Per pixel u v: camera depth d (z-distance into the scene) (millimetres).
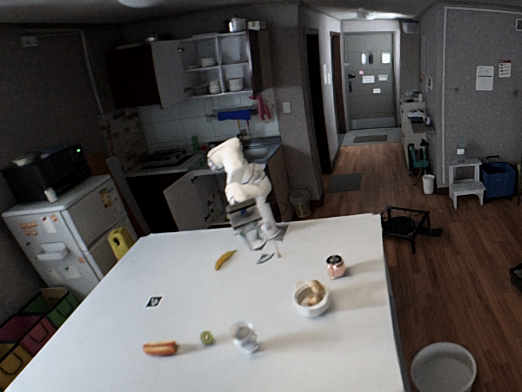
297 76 2785
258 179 1416
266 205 1398
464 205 3754
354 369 875
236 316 943
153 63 1604
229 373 717
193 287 1002
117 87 1714
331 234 1581
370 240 1581
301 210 3086
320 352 907
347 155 4955
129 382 525
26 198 778
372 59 5908
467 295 2390
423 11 4150
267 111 2636
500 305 2315
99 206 1183
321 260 1372
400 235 2764
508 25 3468
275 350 862
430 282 2487
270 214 1433
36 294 802
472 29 3333
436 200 3812
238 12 2285
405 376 1454
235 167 1094
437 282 2496
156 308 828
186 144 2462
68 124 1225
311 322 1021
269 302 1059
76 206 986
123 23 1710
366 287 1258
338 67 5521
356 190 3858
